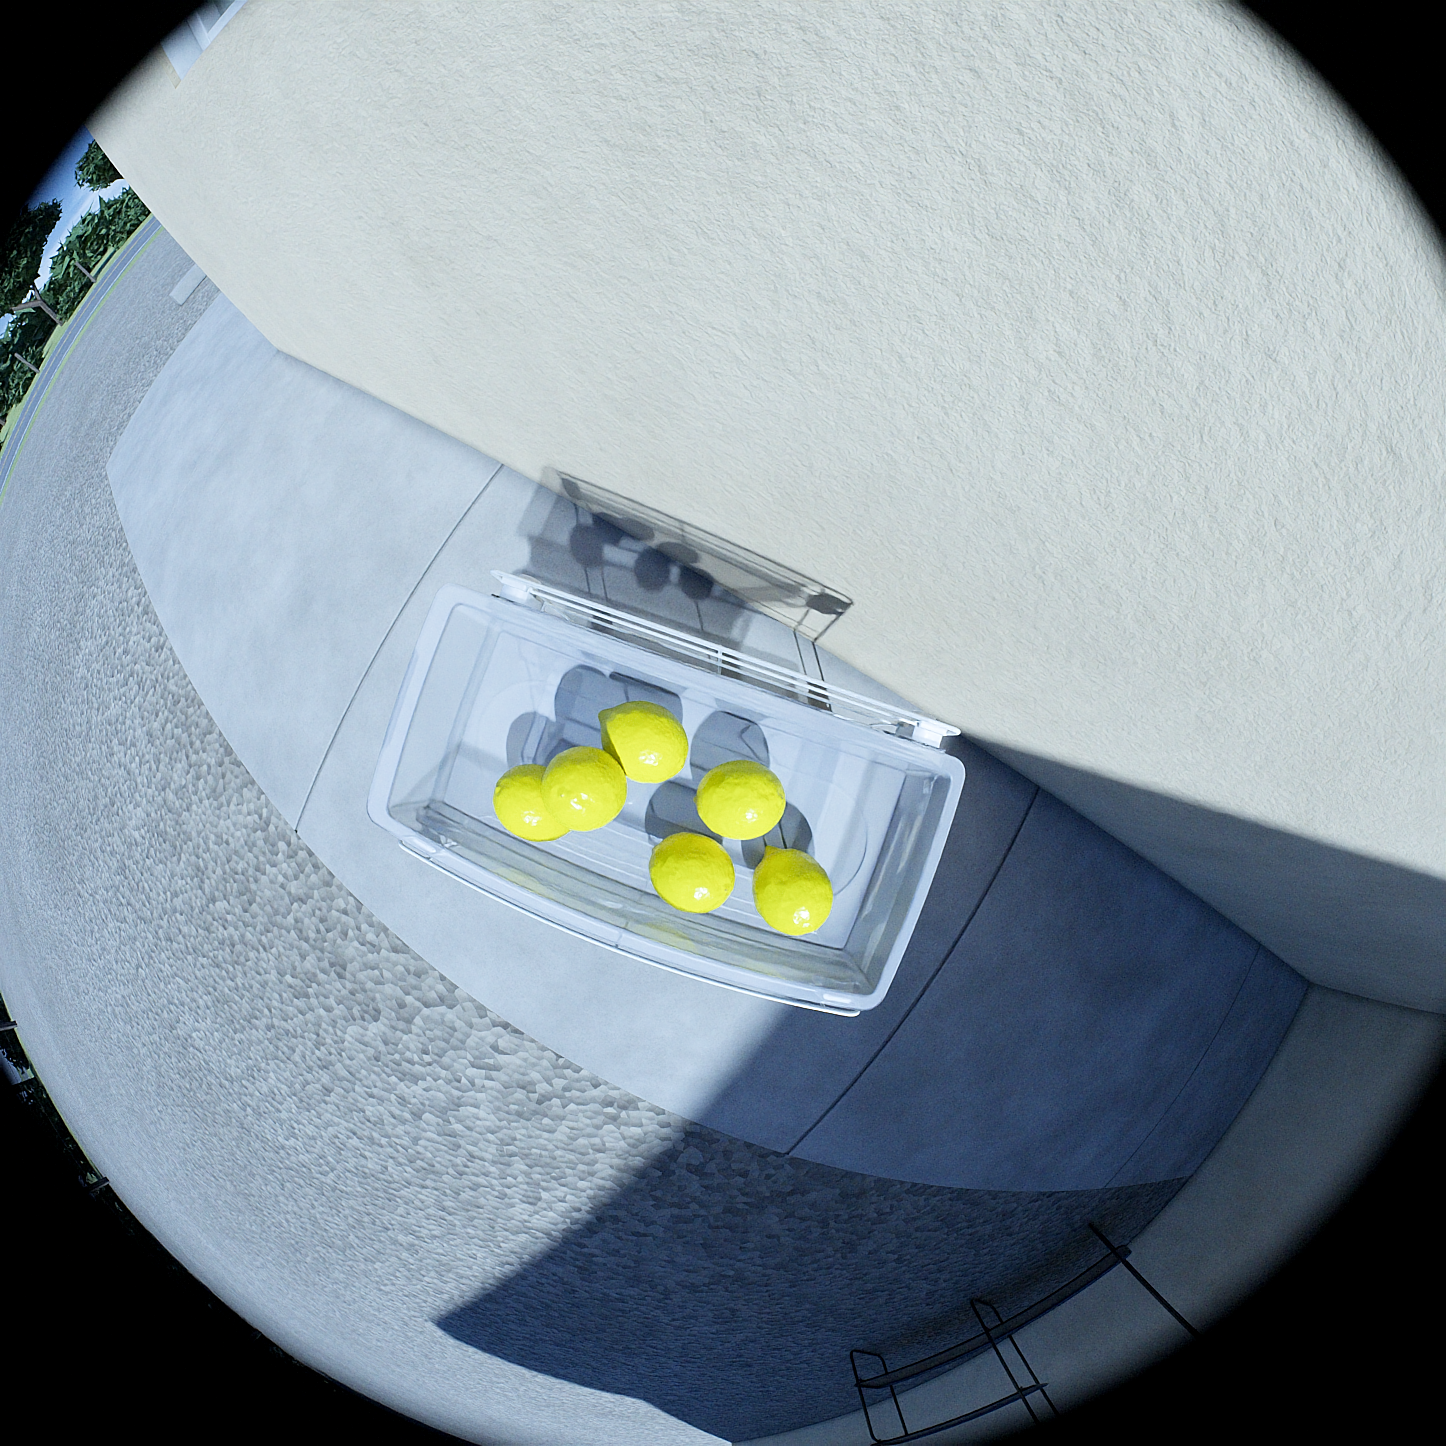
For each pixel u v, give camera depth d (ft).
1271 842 1.090
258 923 2.231
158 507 2.813
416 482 2.797
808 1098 2.173
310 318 1.908
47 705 2.337
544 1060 2.197
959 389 0.714
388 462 2.828
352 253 1.095
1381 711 0.381
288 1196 1.500
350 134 0.515
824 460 1.148
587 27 0.287
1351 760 0.526
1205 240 0.228
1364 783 0.505
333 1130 1.892
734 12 0.242
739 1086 2.190
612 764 1.062
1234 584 0.592
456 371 1.775
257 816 2.382
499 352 1.444
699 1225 1.925
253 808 2.390
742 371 0.996
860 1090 2.181
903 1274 1.715
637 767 1.104
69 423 3.407
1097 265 0.367
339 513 2.761
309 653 2.586
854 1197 1.985
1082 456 0.658
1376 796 0.471
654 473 1.781
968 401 0.726
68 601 2.621
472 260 0.977
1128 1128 1.950
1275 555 0.471
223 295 3.475
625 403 1.395
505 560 2.704
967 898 2.408
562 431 1.853
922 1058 2.218
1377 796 0.467
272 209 0.857
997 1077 2.167
